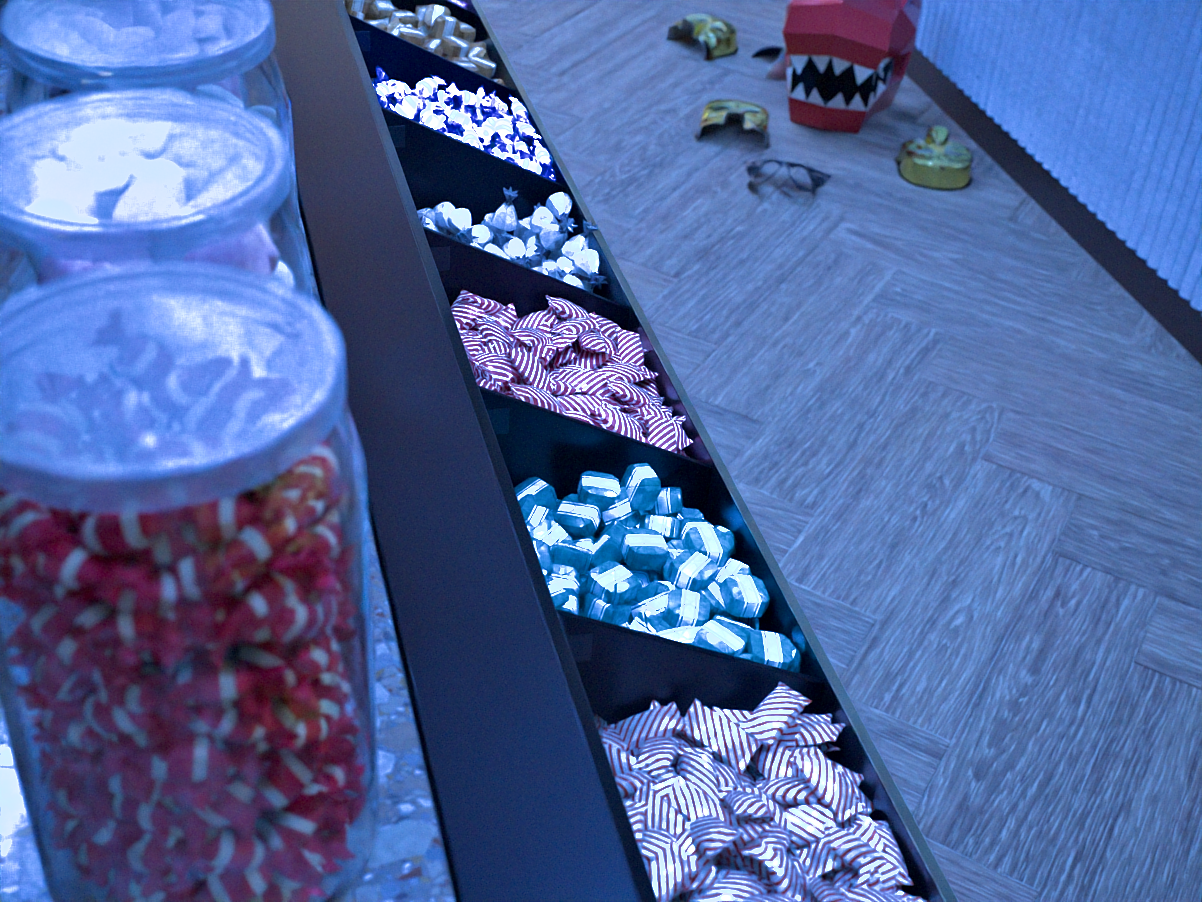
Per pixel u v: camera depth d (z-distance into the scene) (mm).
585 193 3172
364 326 987
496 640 763
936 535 2339
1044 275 3016
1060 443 2557
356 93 1274
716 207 3159
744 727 855
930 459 2497
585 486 996
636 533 966
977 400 2645
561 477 1028
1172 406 2668
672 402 1134
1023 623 2191
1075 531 2369
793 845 816
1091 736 2021
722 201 3182
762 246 3038
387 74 1497
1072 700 2072
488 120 1469
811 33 3313
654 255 2981
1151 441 2578
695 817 805
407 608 778
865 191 3261
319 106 1249
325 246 1067
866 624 2168
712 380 2643
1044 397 2665
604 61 3737
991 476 2470
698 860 779
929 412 2606
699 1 4107
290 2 1427
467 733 712
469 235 1294
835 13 3287
